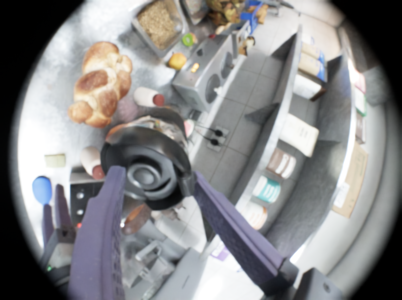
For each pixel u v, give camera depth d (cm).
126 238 44.2
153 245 39.1
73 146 16.2
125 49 16.1
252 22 40.1
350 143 20.6
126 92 20.8
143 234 50.0
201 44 34.4
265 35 55.8
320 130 41.1
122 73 16.5
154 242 41.1
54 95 7.9
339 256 31.8
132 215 37.9
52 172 11.7
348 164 20.8
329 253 36.1
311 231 24.2
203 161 65.3
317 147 40.7
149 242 46.1
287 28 49.0
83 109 12.9
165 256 46.0
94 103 15.4
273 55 53.3
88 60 9.4
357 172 20.3
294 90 42.3
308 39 43.4
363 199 31.2
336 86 29.0
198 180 8.7
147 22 13.6
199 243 63.5
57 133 11.3
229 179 60.8
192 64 34.7
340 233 35.7
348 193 21.1
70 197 14.4
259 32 57.2
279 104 32.3
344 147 22.8
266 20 54.6
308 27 41.4
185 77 35.0
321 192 28.5
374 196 26.4
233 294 52.9
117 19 9.0
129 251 32.0
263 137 41.7
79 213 17.0
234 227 5.1
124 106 26.1
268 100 56.3
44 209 5.4
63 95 9.7
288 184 51.6
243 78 60.7
